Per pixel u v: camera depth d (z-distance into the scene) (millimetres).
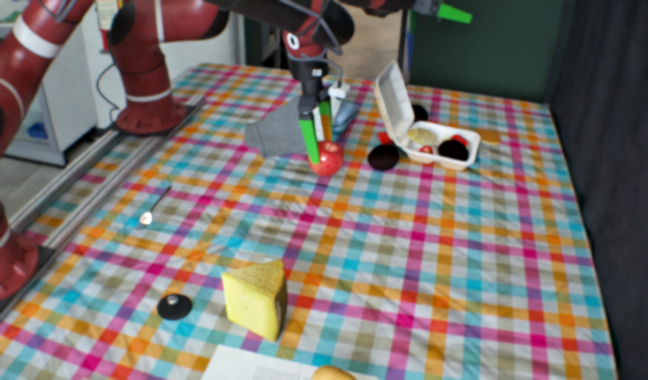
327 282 989
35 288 926
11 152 2713
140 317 890
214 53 2500
